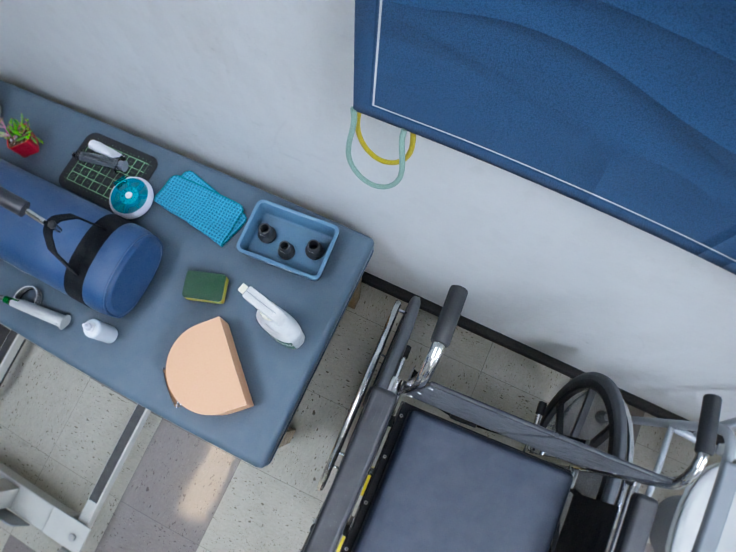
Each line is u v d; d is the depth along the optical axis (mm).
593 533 921
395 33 486
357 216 1208
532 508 988
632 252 792
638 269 831
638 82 401
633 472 763
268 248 1153
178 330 1100
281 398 1064
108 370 1072
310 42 677
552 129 511
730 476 906
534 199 791
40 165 1210
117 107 1232
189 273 1103
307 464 1543
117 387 1063
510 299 1255
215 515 1494
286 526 1490
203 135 1161
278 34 689
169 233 1163
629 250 791
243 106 940
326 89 769
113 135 1236
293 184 1200
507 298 1258
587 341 1275
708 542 871
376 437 858
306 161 1048
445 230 1056
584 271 934
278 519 1495
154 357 1082
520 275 1091
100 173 1202
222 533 1479
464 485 1000
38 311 1064
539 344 1489
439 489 997
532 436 850
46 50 1077
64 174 1200
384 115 631
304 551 808
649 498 834
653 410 1565
